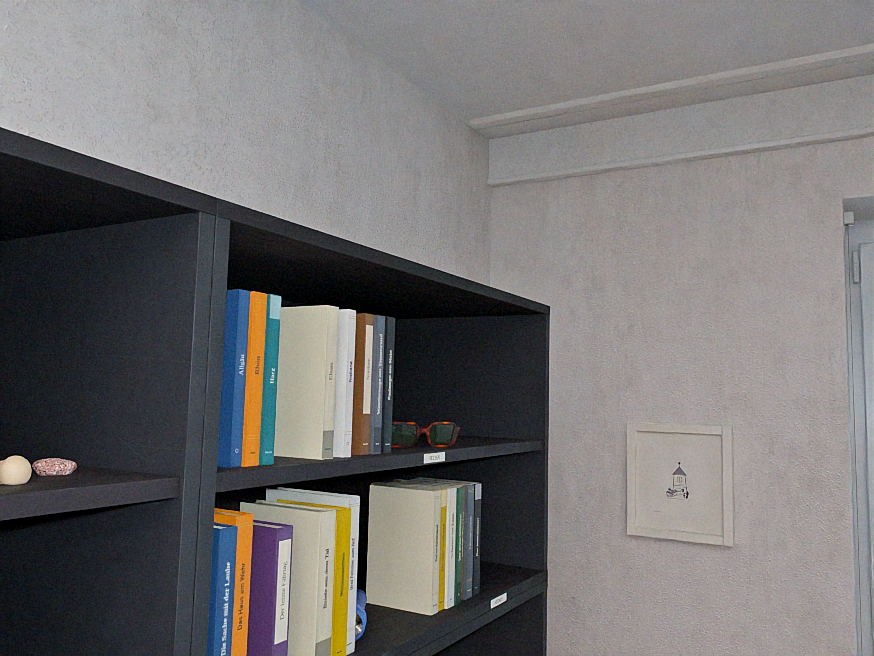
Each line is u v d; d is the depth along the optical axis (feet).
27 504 1.821
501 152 7.159
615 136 6.589
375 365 3.291
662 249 6.353
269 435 2.676
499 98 6.250
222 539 2.475
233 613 2.530
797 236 5.825
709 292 6.120
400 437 3.703
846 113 5.667
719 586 5.853
